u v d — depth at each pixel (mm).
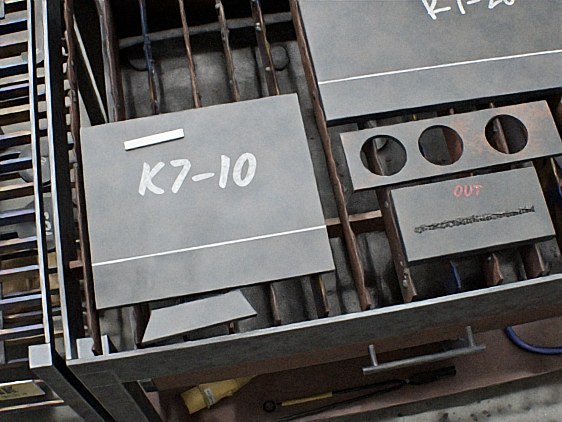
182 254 1113
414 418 1831
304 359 1390
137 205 1141
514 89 1204
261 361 1355
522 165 1557
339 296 1453
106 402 1267
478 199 1134
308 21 1249
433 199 1134
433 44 1234
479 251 1115
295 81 1618
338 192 1172
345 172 1516
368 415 1835
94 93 1979
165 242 1119
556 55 1229
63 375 1118
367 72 1213
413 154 1172
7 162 1178
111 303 1085
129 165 1165
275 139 1181
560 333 1776
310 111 1574
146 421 1422
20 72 1262
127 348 1894
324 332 1132
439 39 1238
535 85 1207
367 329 1157
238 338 1091
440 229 1116
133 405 1309
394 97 1197
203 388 1685
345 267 1463
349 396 1725
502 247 1119
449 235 1113
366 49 1229
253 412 1712
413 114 1210
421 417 1832
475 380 1737
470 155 1172
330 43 1233
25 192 1177
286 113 1197
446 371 1735
